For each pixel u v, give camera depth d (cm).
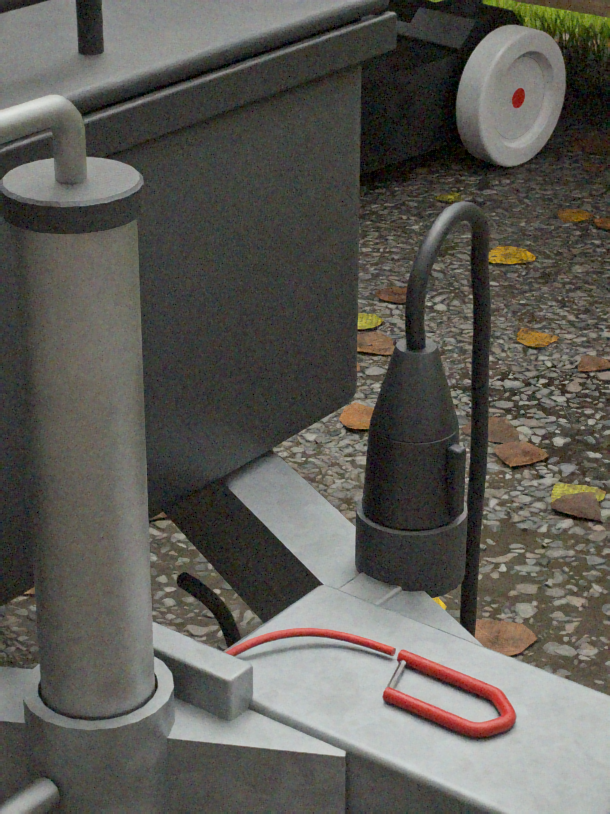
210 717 82.7
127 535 76.7
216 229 94.8
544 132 283.2
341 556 95.2
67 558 76.4
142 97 86.9
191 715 82.9
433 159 284.6
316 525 98.0
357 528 93.0
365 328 227.4
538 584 175.7
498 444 201.0
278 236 99.1
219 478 100.9
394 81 265.1
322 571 93.8
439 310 233.2
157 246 91.4
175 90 88.1
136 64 87.4
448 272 244.3
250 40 92.2
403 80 266.5
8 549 88.6
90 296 71.6
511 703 82.9
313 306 103.4
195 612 171.2
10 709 83.4
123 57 88.4
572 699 83.2
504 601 173.0
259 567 99.9
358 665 85.5
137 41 90.9
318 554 95.3
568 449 200.0
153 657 81.0
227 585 175.4
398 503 90.6
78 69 86.6
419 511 90.6
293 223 99.8
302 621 88.8
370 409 207.6
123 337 73.1
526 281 241.6
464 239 254.9
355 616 89.2
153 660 81.1
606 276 243.2
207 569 178.0
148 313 92.2
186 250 93.3
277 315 100.9
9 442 86.7
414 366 88.7
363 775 80.3
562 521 186.2
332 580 93.0
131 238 72.1
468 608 103.4
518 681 84.4
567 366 218.6
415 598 91.5
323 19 96.3
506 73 274.3
